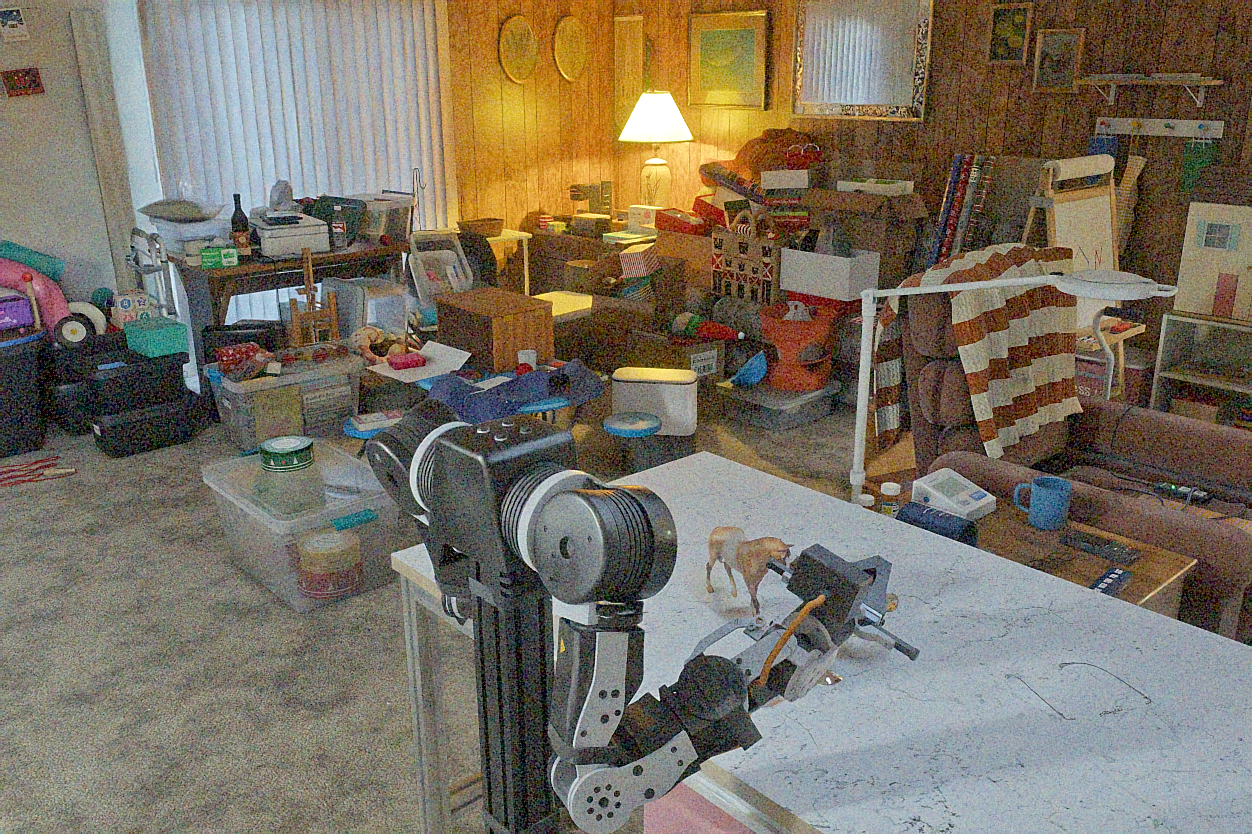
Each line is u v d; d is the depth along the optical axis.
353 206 5.277
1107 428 3.012
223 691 2.843
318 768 2.529
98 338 4.724
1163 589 2.064
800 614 0.971
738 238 5.441
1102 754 1.347
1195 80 4.369
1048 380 2.876
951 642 1.608
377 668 2.946
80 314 5.172
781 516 2.058
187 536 3.778
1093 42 4.824
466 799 2.099
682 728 0.974
